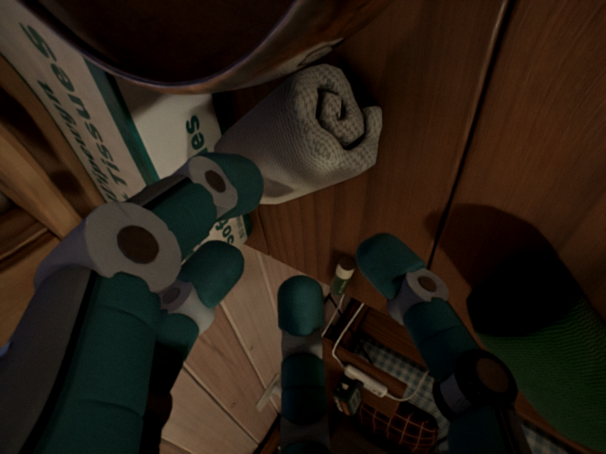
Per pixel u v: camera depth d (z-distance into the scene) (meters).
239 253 0.130
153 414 0.094
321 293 0.144
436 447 1.623
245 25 0.110
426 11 0.130
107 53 0.097
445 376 0.099
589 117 0.124
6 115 0.262
